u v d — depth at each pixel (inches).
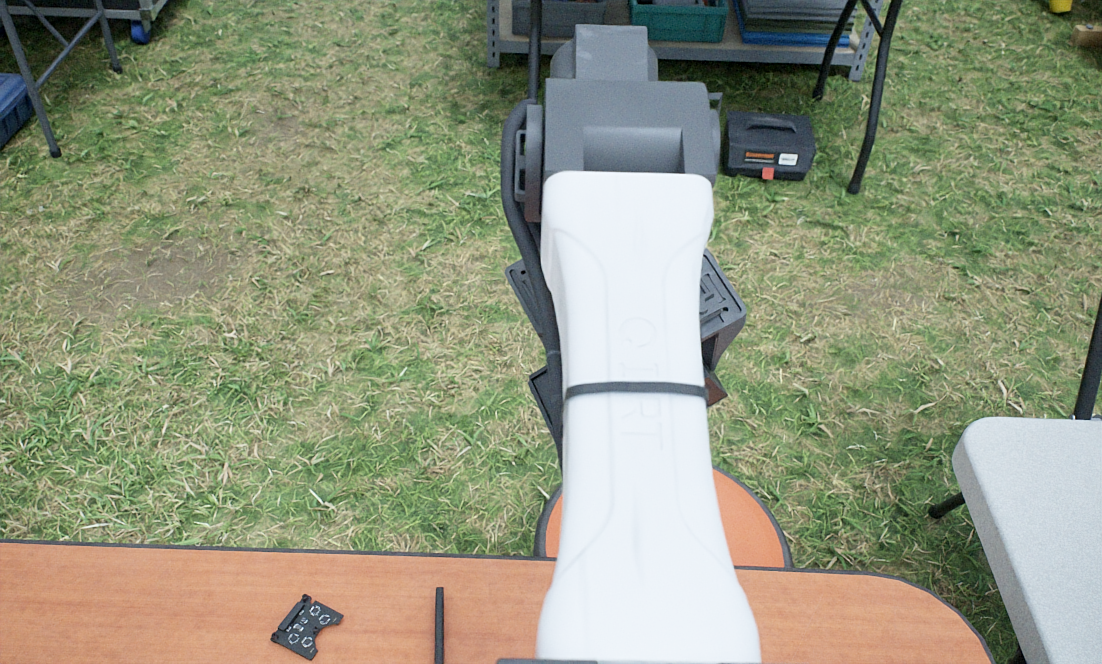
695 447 11.93
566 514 11.62
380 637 30.83
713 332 21.28
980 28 134.03
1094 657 31.17
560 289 13.97
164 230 93.43
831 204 99.61
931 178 105.00
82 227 93.32
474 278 89.62
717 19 117.32
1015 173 105.53
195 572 32.40
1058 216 99.24
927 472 73.91
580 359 12.55
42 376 78.33
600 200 13.76
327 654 30.35
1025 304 89.43
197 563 32.67
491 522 68.92
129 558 32.73
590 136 14.46
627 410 12.06
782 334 85.18
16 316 83.56
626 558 11.10
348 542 67.22
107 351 80.73
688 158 14.18
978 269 93.16
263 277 88.65
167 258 90.23
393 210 97.10
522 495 70.81
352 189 99.86
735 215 98.70
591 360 12.50
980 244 96.10
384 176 101.90
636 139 14.48
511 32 119.94
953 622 31.97
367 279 88.96
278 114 110.55
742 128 103.32
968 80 122.34
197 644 30.47
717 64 122.39
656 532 11.26
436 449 73.39
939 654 31.08
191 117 109.30
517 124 16.96
